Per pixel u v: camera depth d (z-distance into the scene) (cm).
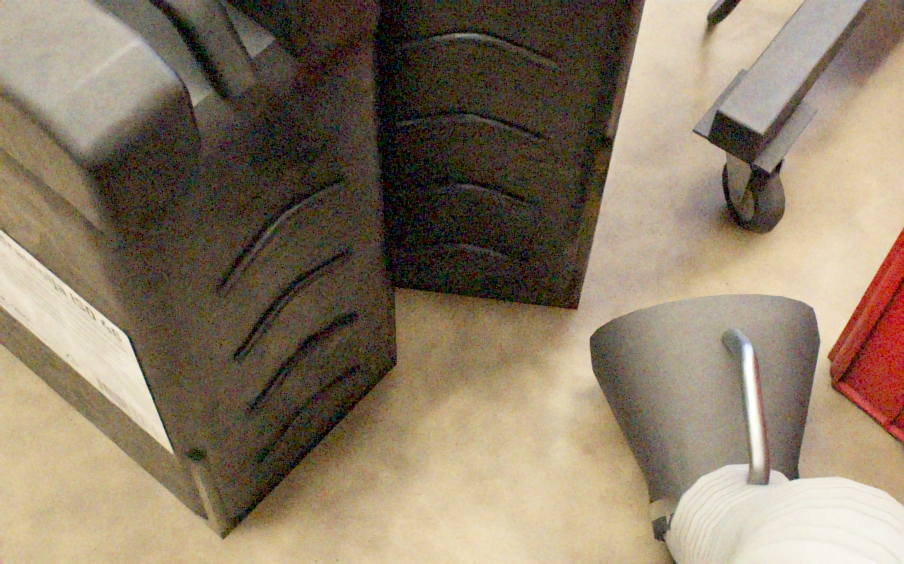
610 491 100.8
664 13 126.0
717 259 111.9
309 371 90.6
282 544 98.0
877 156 117.9
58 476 100.3
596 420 103.8
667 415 91.8
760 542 61.0
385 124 89.7
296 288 80.2
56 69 58.1
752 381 86.1
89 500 99.4
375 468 101.3
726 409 90.5
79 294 73.1
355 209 80.9
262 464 93.3
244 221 70.5
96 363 82.9
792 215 114.4
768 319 91.2
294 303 81.9
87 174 58.2
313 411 95.8
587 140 88.4
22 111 57.8
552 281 104.5
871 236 113.5
